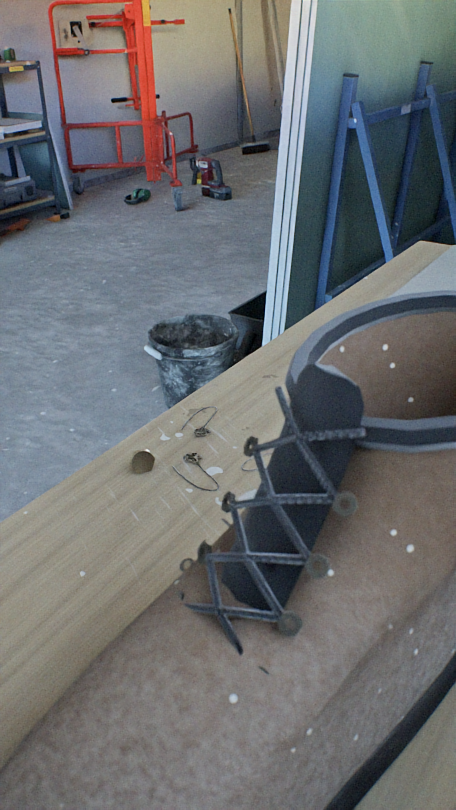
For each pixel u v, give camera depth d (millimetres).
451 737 312
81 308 2960
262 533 246
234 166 5650
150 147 4783
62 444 2016
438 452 231
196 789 212
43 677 347
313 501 228
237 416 568
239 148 6415
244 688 227
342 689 236
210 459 514
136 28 4407
